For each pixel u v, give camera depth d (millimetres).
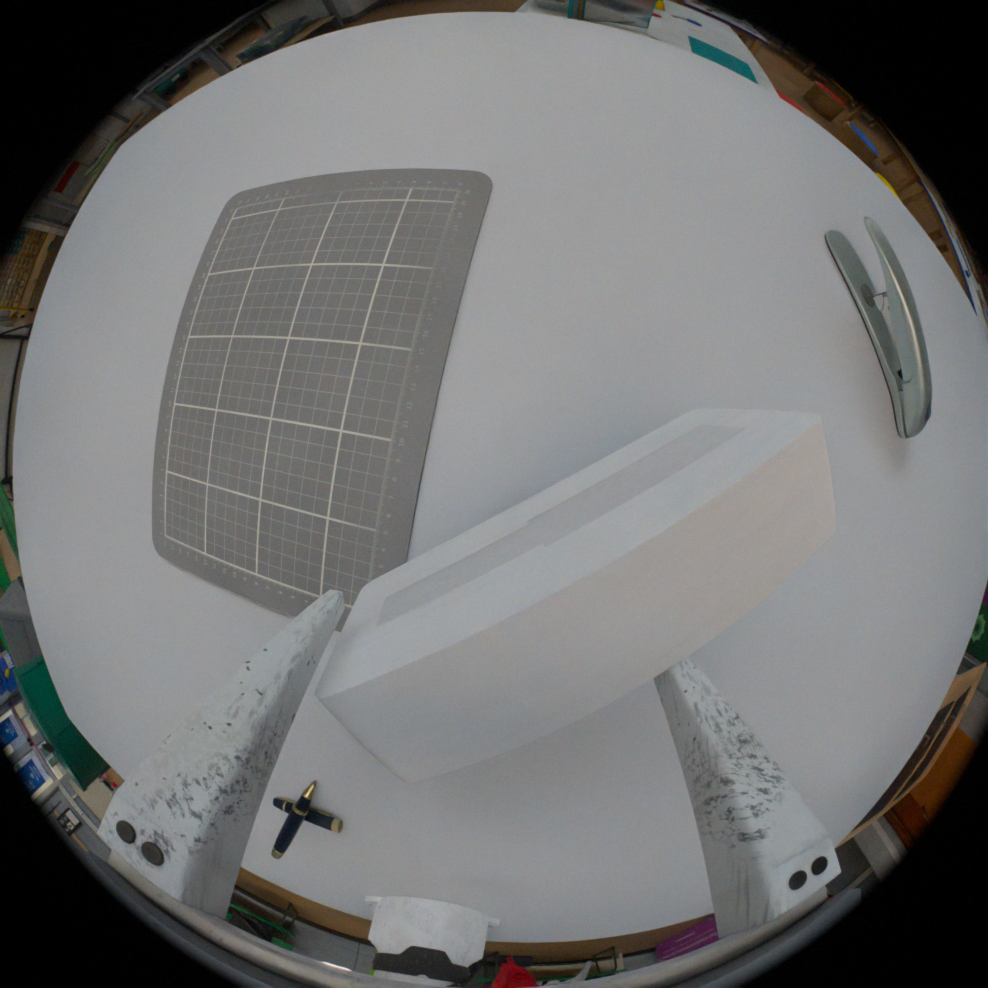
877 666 208
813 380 184
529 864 252
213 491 211
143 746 277
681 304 185
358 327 194
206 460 209
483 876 259
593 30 132
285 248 187
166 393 204
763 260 174
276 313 194
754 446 83
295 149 176
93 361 207
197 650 235
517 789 234
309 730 237
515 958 1587
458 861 255
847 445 187
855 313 171
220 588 224
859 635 205
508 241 185
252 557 216
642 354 191
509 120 169
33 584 268
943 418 168
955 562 185
